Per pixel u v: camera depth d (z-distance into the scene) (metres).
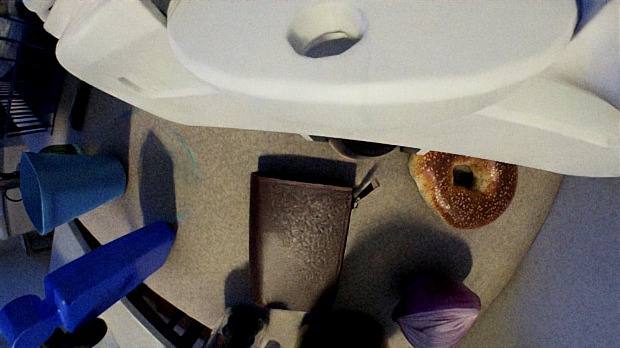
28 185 0.089
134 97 0.057
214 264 0.182
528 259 0.158
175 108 0.067
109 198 0.155
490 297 0.169
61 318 0.058
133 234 0.136
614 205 0.082
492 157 0.057
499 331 0.142
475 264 0.166
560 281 0.110
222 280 0.184
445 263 0.167
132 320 0.231
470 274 0.167
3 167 0.392
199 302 0.191
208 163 0.170
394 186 0.162
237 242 0.177
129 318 0.232
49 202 0.085
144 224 0.184
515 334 0.124
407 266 0.169
